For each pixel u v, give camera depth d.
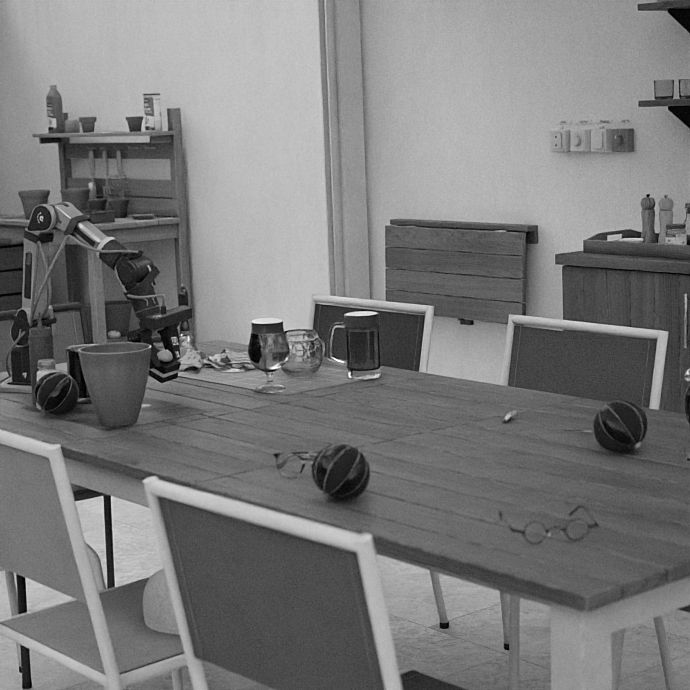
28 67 8.888
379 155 6.647
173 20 7.709
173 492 2.202
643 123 5.531
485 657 3.913
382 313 4.176
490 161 6.140
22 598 3.816
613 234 5.329
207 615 2.259
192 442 3.022
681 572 2.128
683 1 5.089
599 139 5.640
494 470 2.697
